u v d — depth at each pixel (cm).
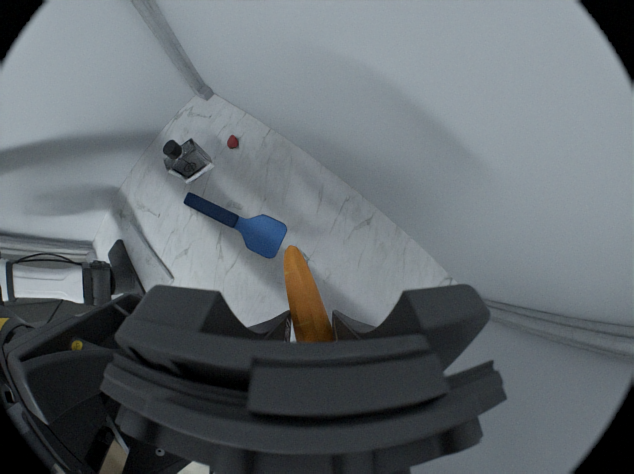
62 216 25.7
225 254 38.5
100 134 26.4
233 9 13.1
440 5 5.1
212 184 40.0
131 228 37.9
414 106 14.0
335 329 12.1
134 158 39.8
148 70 26.4
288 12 11.5
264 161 40.3
